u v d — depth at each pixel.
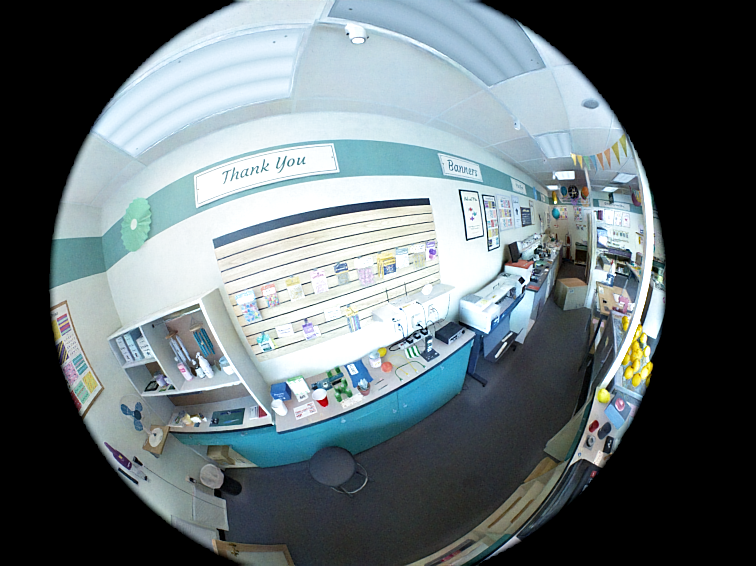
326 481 0.561
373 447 1.205
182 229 0.716
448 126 1.161
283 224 0.974
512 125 0.822
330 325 1.200
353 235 1.153
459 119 0.997
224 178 0.757
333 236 1.092
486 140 1.322
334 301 1.178
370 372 1.188
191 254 0.776
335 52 0.326
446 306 1.663
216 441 0.692
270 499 0.575
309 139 0.906
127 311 0.538
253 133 0.751
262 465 0.881
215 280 0.874
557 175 1.731
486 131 1.109
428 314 1.567
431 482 0.700
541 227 3.096
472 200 1.565
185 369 0.715
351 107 0.876
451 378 1.315
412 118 1.072
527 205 2.416
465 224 1.558
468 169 1.475
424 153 1.245
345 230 1.113
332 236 1.090
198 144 0.603
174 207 0.653
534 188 2.617
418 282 1.422
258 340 0.966
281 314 1.070
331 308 1.178
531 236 2.287
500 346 1.597
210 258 0.838
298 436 0.832
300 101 0.694
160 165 0.496
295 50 0.254
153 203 0.556
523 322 1.773
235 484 0.585
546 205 3.483
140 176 0.417
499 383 1.427
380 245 1.227
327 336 1.207
